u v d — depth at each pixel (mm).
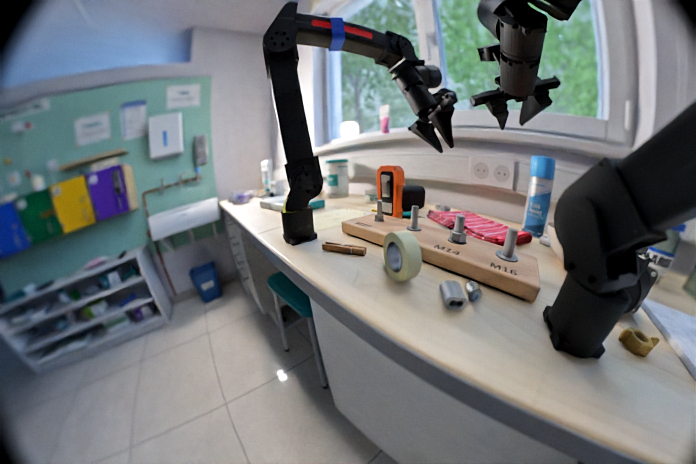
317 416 611
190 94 867
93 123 391
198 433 413
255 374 781
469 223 392
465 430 141
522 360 92
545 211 290
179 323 1017
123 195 654
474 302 165
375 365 242
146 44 495
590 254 64
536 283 138
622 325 68
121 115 533
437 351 120
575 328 75
